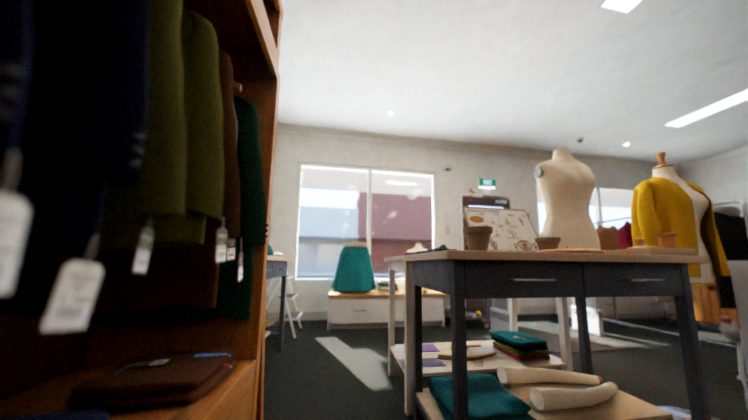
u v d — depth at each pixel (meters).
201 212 0.602
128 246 0.573
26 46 0.243
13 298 0.611
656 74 2.770
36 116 0.348
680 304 1.053
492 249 1.337
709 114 3.469
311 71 2.785
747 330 0.807
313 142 3.990
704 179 4.881
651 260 0.975
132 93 0.375
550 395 1.091
